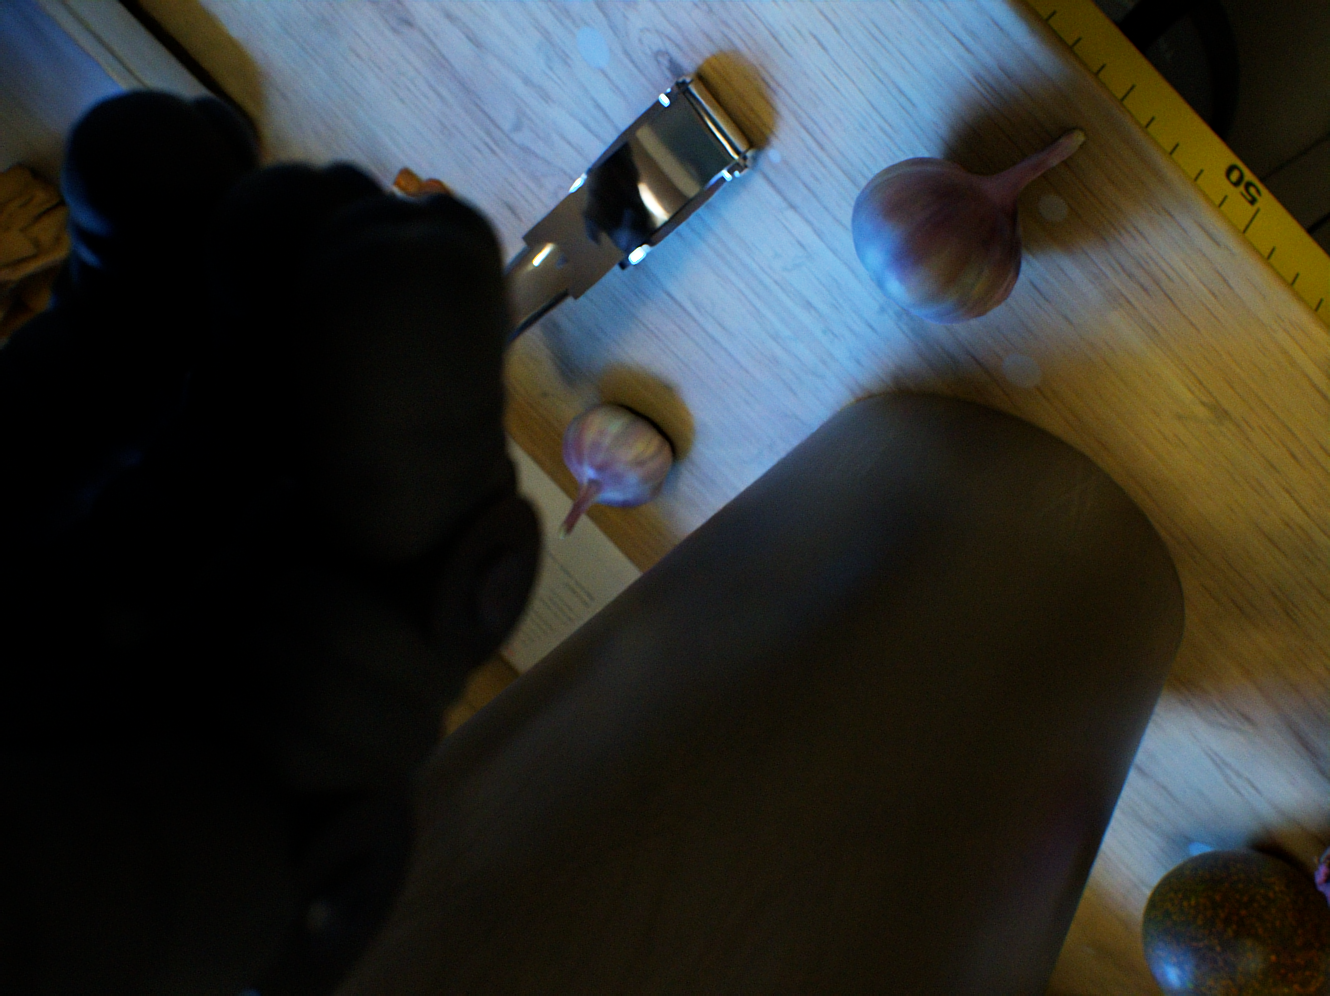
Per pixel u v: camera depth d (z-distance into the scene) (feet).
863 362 1.385
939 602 1.075
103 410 0.264
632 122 1.245
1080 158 1.029
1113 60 1.000
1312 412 1.054
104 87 1.826
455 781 0.930
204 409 0.264
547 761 0.920
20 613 0.231
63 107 1.981
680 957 0.814
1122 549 1.216
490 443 0.181
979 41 1.014
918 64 1.067
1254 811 1.493
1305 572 1.182
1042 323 1.178
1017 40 0.992
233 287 0.232
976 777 1.003
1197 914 1.396
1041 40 0.980
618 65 1.309
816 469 1.248
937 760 0.985
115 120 0.239
